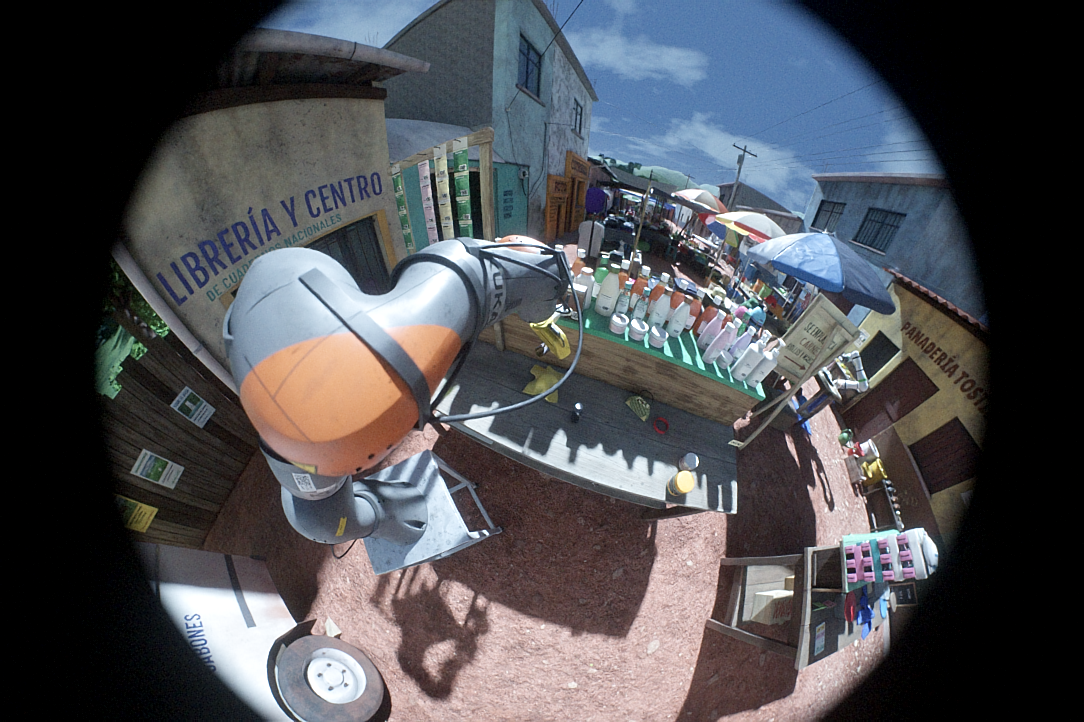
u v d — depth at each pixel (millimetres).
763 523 830
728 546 806
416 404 127
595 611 669
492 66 832
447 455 1371
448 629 516
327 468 69
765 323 1658
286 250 61
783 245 882
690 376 679
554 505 1188
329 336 74
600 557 934
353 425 78
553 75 1478
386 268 1582
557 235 5376
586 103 2974
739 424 1558
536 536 1041
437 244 191
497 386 872
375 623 387
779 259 891
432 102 1303
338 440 70
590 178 5998
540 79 1397
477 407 798
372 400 90
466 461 1356
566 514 1146
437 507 531
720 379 615
